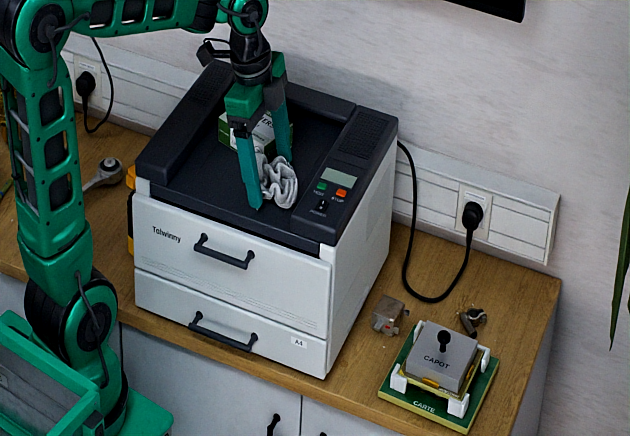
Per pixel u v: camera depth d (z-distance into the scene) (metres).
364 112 2.496
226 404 2.523
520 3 2.304
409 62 2.551
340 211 2.288
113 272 2.577
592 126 2.444
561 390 2.721
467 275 2.607
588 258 2.564
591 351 2.651
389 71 2.578
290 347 2.380
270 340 2.393
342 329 2.418
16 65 1.933
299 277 2.304
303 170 2.419
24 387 2.156
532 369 2.449
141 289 2.474
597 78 2.399
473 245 2.664
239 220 2.328
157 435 2.319
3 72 1.980
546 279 2.606
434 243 2.672
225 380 2.497
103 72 2.813
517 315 2.531
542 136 2.497
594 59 2.386
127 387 2.330
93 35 2.000
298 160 2.439
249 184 2.304
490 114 2.524
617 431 2.705
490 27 2.448
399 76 2.573
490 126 2.535
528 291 2.580
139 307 2.511
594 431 2.729
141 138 2.884
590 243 2.549
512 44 2.443
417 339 2.383
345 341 2.466
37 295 2.195
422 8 2.491
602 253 2.547
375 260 2.541
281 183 2.359
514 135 2.521
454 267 2.623
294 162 2.435
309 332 2.347
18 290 2.634
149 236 2.410
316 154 2.454
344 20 2.572
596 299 2.595
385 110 2.618
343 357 2.437
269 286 2.341
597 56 2.381
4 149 2.840
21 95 1.986
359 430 2.410
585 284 2.592
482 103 2.521
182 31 2.742
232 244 2.336
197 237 2.363
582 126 2.453
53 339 2.180
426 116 2.585
